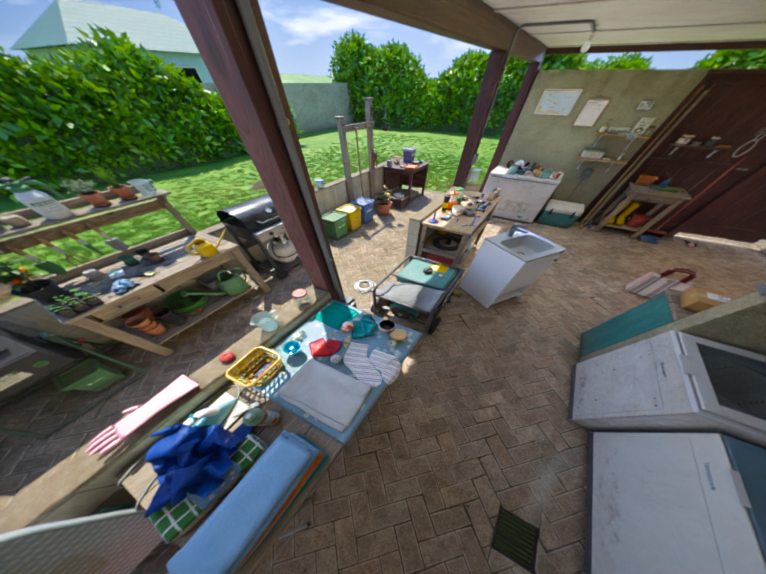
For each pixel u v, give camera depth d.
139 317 1.784
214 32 0.483
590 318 2.296
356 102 11.180
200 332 2.139
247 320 2.249
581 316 2.314
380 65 9.625
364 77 10.220
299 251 1.112
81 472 0.724
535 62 2.751
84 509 0.754
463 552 1.152
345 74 10.281
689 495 0.905
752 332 1.101
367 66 9.955
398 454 1.451
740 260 3.065
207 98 5.870
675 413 0.997
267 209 2.149
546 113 3.063
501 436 1.528
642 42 2.346
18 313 1.499
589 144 3.119
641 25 1.649
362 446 1.482
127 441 0.787
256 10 0.496
